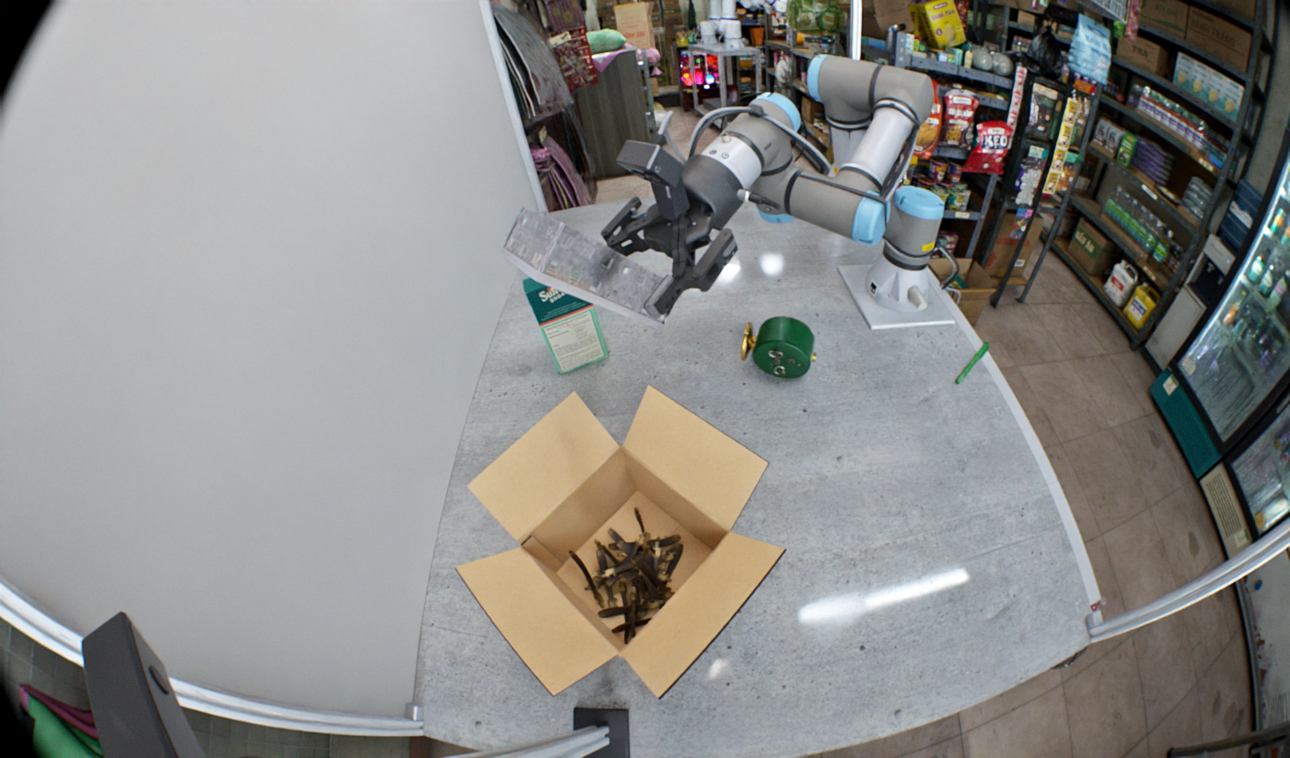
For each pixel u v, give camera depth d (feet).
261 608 0.675
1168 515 2.855
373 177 1.333
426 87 1.623
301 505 0.937
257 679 0.562
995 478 1.505
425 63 1.565
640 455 1.412
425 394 1.746
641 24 9.518
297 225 0.952
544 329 1.967
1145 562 2.668
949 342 2.052
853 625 1.264
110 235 0.268
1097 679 2.134
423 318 1.763
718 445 1.247
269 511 0.802
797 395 1.956
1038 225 4.839
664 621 1.024
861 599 1.320
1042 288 6.139
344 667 0.912
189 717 0.714
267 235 0.825
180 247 0.504
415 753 2.599
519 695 1.219
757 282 2.549
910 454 1.665
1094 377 4.632
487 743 1.089
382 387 1.437
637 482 1.635
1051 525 1.293
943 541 1.389
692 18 20.321
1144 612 0.663
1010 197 4.347
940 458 1.625
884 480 1.610
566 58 5.096
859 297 2.323
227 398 0.698
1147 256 4.035
